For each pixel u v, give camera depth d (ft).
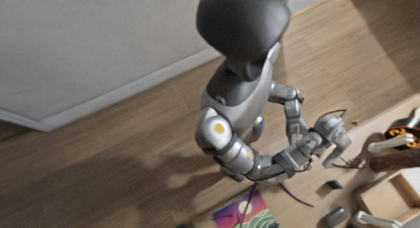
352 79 5.550
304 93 5.430
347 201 2.124
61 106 4.627
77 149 4.998
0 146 5.006
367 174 2.198
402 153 1.790
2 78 3.564
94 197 4.708
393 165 1.874
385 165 1.967
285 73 5.584
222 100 1.246
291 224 2.063
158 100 5.351
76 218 4.590
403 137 1.785
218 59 5.686
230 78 1.217
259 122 2.767
